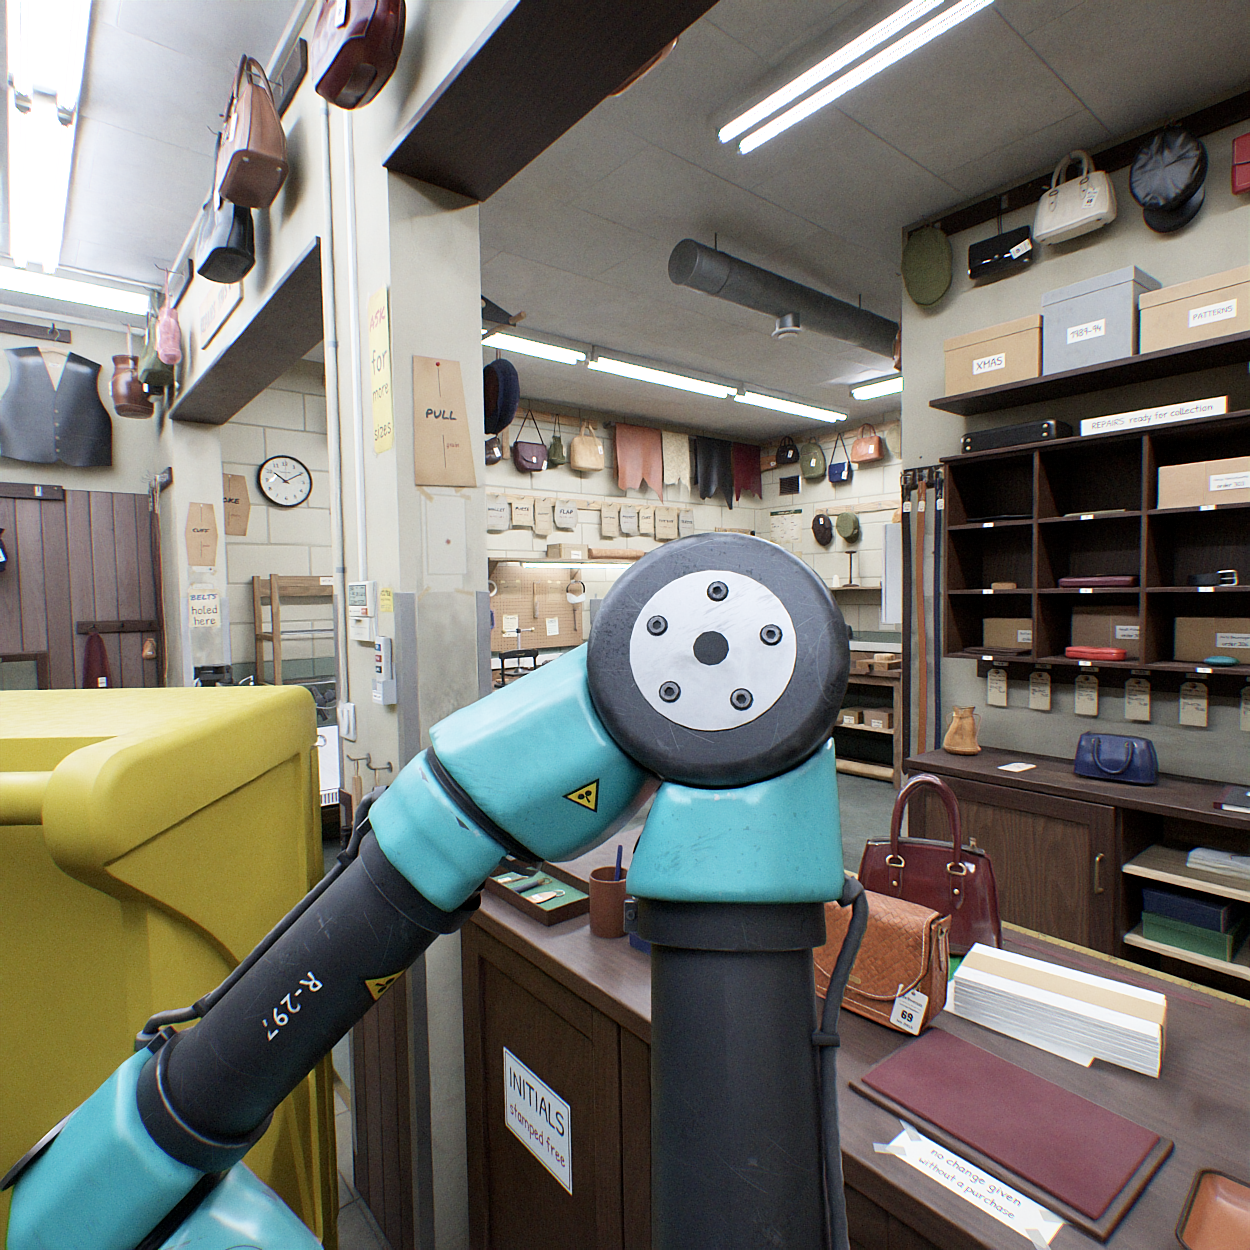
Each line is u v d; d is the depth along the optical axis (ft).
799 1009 0.930
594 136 7.449
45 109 6.690
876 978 3.094
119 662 12.517
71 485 12.040
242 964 1.168
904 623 9.474
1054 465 7.761
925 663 9.294
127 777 3.167
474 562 5.187
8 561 11.566
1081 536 7.989
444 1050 5.141
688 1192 0.873
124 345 12.442
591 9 3.456
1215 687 7.119
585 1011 3.709
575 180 8.237
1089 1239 2.108
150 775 3.325
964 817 7.842
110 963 3.548
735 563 1.008
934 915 3.038
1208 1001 3.292
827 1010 0.948
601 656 1.014
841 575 20.721
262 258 7.012
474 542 5.183
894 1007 3.043
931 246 8.699
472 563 5.177
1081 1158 2.351
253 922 4.358
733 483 21.717
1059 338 7.432
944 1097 2.642
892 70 6.569
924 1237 2.320
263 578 13.917
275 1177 4.709
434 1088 5.101
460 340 5.074
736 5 5.809
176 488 11.272
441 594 5.035
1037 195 8.147
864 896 0.974
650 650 0.997
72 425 11.752
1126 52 6.396
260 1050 1.055
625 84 4.413
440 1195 5.152
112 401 12.357
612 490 19.165
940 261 8.677
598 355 13.917
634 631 1.010
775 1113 0.877
